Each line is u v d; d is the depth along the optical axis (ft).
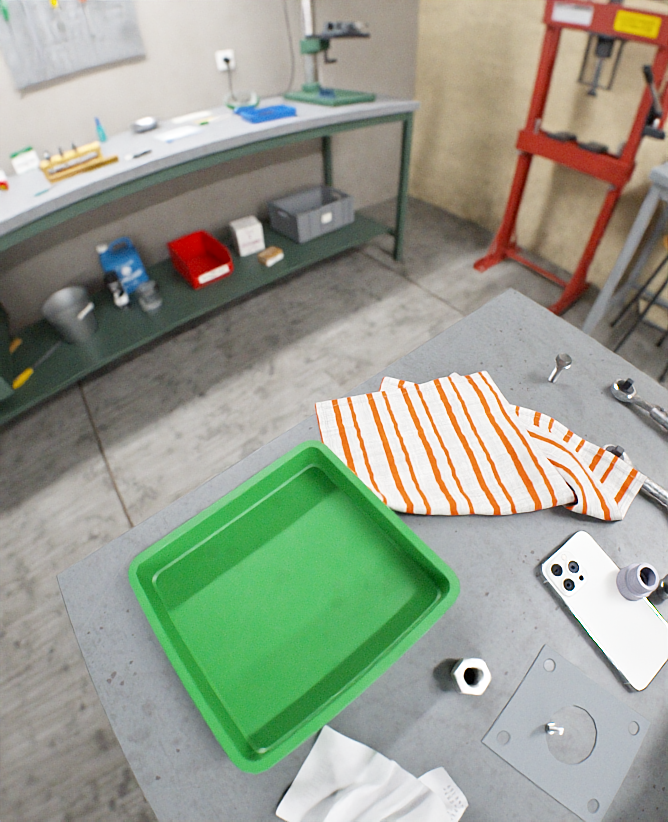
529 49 5.074
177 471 4.425
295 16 5.045
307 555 1.091
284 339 5.850
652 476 1.176
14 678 2.812
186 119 4.849
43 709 2.658
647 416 1.350
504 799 0.641
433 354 1.626
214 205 6.597
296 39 5.341
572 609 0.911
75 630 0.942
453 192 8.276
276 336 5.904
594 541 1.032
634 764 0.633
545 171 6.233
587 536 1.045
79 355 4.969
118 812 2.148
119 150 3.974
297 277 6.953
